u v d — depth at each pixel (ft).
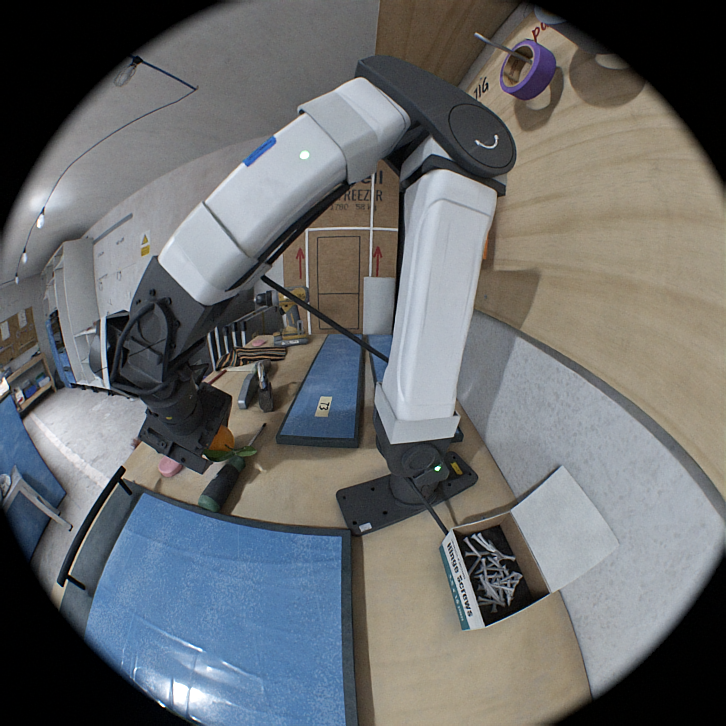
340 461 1.092
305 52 0.956
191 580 0.370
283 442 1.161
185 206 4.133
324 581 0.507
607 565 0.245
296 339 2.605
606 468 0.403
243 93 1.624
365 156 0.343
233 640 0.235
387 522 0.756
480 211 0.395
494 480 0.952
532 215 0.648
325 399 1.513
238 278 0.407
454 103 0.228
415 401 0.580
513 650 0.223
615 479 0.355
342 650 0.291
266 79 1.433
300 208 0.387
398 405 0.590
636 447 0.306
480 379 1.335
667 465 0.183
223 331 3.991
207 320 0.452
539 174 0.519
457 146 0.283
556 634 0.205
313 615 0.390
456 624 0.379
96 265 3.968
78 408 3.651
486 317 1.243
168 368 0.396
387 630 0.385
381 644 0.337
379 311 3.324
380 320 3.385
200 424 0.714
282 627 0.331
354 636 0.362
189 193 3.965
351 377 1.819
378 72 0.177
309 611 0.401
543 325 0.707
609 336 0.404
